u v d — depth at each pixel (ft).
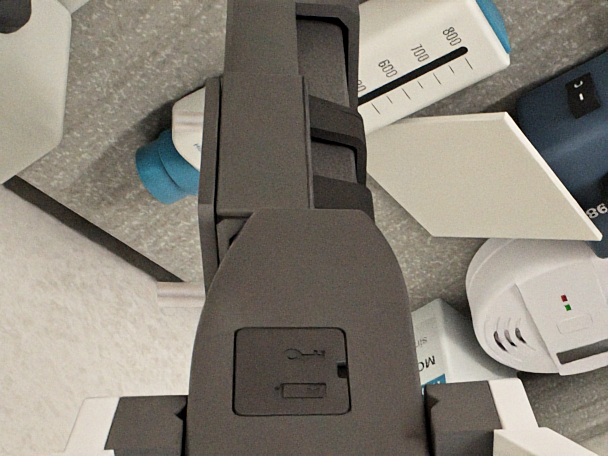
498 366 2.008
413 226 1.728
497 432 0.463
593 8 1.400
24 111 1.097
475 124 1.349
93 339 1.608
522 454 0.451
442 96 1.370
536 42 1.435
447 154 1.450
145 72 1.379
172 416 0.466
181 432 0.458
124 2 1.285
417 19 1.267
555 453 0.445
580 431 2.035
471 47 1.305
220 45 1.361
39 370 1.486
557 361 1.930
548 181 1.429
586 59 1.475
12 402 1.420
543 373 2.124
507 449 0.460
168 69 1.381
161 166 1.425
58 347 1.536
